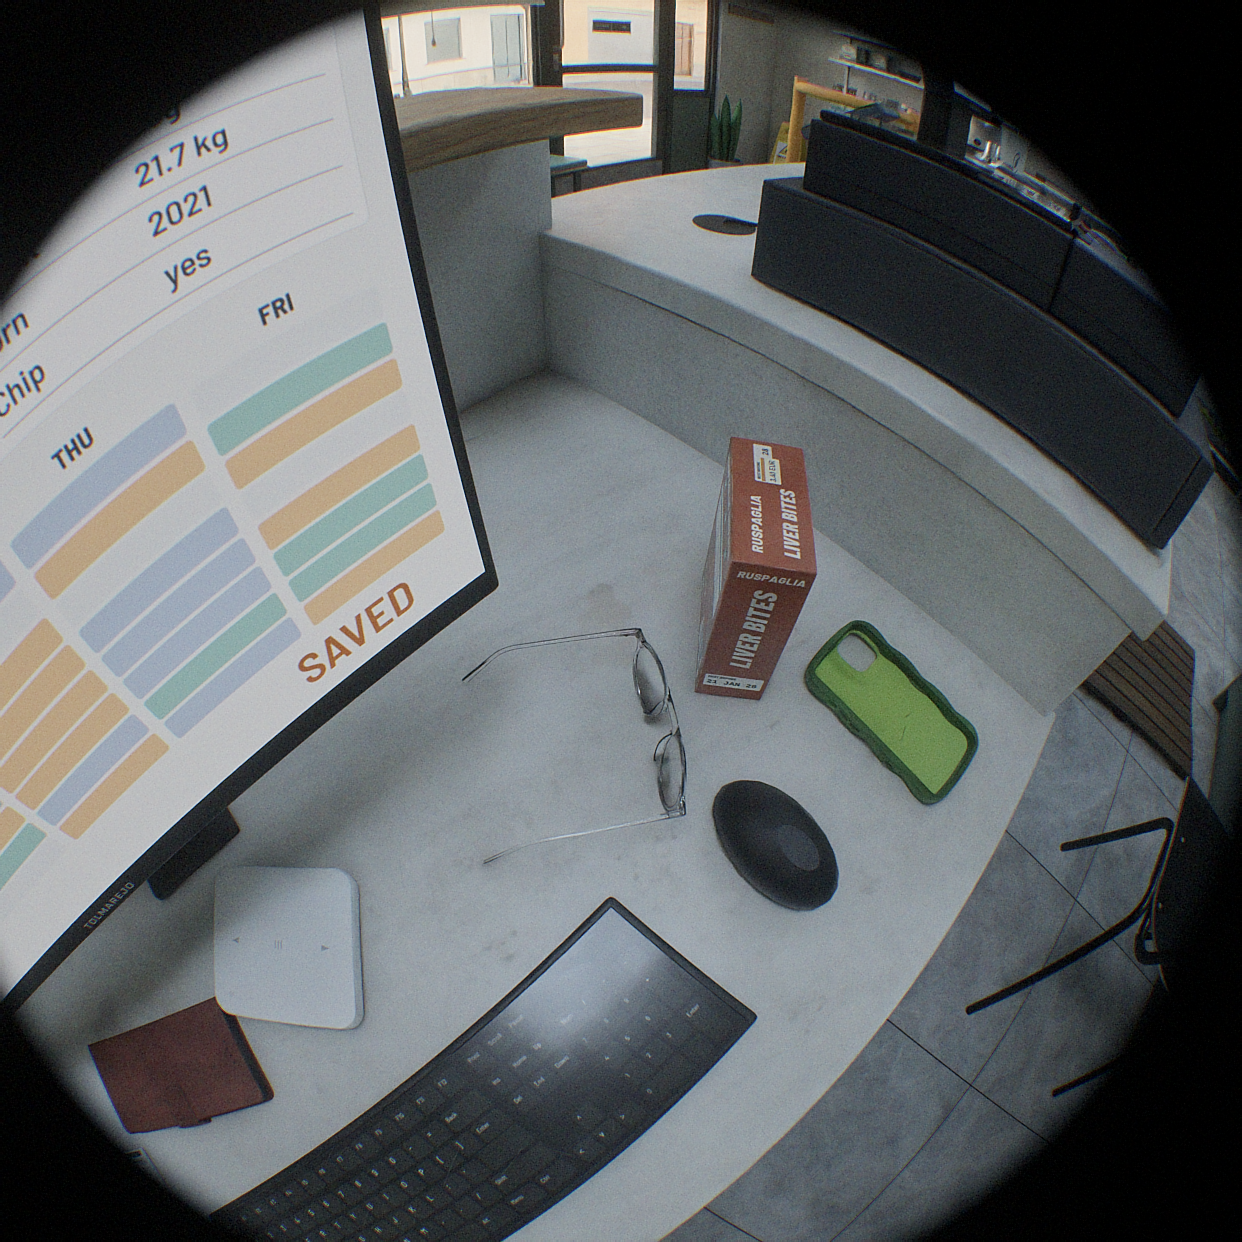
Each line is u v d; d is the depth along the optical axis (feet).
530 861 1.307
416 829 1.342
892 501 1.503
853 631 1.576
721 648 1.336
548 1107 0.969
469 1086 0.984
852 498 1.610
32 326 0.293
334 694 0.892
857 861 1.280
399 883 1.275
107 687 0.569
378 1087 1.020
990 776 1.367
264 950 1.110
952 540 1.414
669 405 1.931
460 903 1.255
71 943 0.658
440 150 0.916
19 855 0.524
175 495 0.530
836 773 1.397
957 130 1.142
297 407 0.586
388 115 0.415
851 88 7.788
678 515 1.823
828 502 1.692
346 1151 0.874
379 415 0.673
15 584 0.411
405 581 0.869
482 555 0.963
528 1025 1.058
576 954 1.136
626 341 1.865
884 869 1.265
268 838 1.316
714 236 1.754
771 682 1.529
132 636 0.570
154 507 0.516
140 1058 0.917
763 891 1.223
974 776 1.370
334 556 0.748
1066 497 1.099
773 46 8.524
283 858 1.292
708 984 1.121
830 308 1.415
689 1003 1.086
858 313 1.358
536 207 1.665
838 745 1.434
